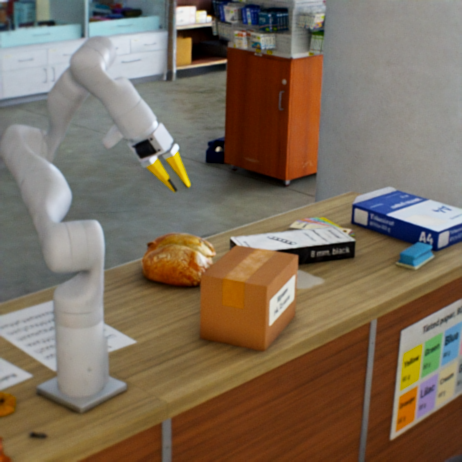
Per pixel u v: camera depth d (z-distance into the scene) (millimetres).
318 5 6050
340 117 4524
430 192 4446
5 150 2049
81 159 6662
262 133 6245
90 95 8620
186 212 5703
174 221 5545
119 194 5966
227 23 6335
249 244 2536
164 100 8540
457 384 2776
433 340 2597
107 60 1882
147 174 6393
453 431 2845
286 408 2160
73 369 1802
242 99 6298
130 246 5138
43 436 1699
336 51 4480
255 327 2060
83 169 6438
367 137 4436
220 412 1985
